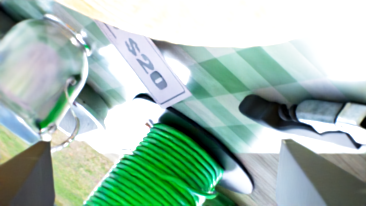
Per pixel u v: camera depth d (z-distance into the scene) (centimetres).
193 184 52.6
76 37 51.4
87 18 47.6
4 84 48.1
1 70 48.5
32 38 49.7
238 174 53.3
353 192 9.3
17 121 55.0
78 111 73.2
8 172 9.8
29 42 49.5
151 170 51.7
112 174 52.9
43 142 10.8
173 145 52.7
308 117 34.1
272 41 17.4
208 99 45.2
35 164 10.1
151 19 21.0
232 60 37.8
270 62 35.0
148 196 51.1
